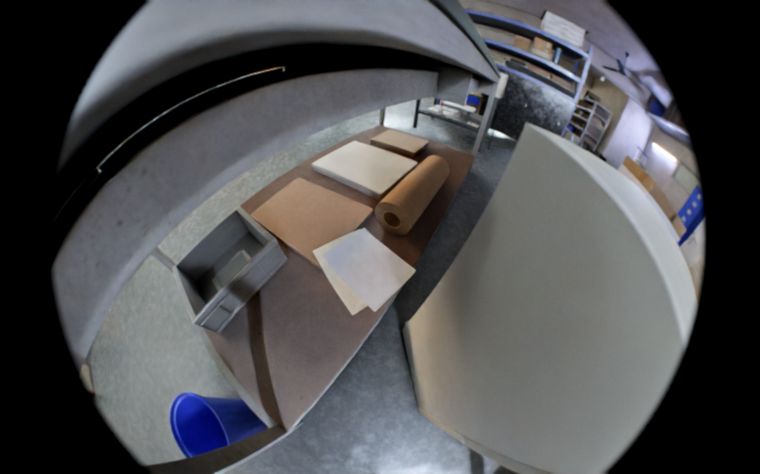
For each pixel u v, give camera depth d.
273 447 0.352
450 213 1.144
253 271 0.546
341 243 0.729
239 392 0.376
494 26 1.354
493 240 0.192
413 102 3.137
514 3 1.272
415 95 0.361
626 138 1.595
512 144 2.238
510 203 0.159
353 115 0.248
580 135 3.123
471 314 0.241
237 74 0.474
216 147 0.117
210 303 0.409
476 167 1.568
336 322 0.563
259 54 0.255
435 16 0.072
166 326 0.545
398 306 0.775
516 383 0.134
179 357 0.475
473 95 3.715
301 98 0.164
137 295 0.579
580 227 0.085
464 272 0.259
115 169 0.207
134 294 0.574
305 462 0.335
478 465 0.310
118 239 0.056
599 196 0.066
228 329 0.495
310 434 0.420
